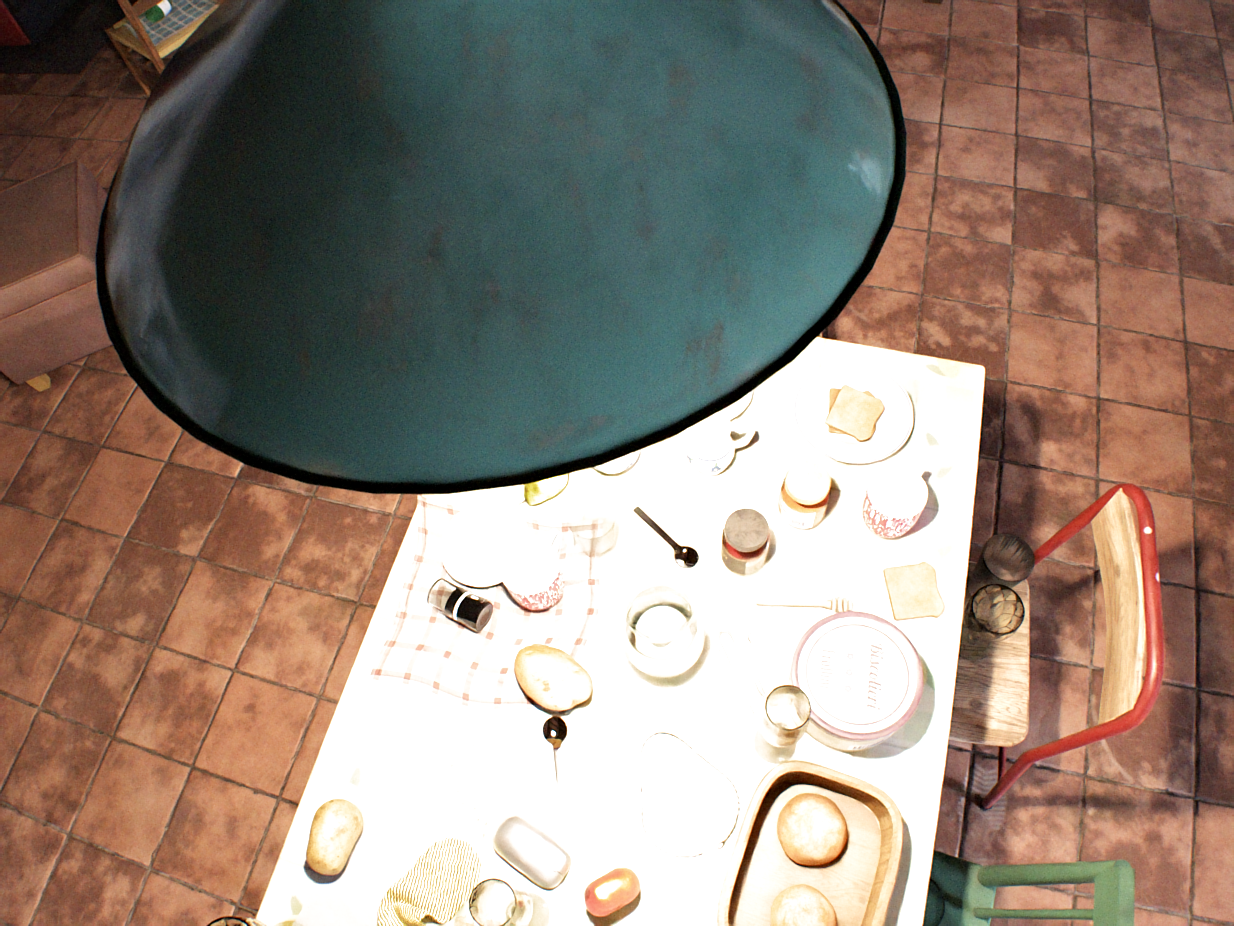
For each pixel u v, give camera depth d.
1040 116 2.725
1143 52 2.843
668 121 0.276
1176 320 2.298
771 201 0.284
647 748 1.166
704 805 1.123
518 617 1.274
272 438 0.288
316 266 0.272
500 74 0.264
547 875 1.082
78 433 2.504
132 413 2.516
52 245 2.276
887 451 1.320
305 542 2.246
